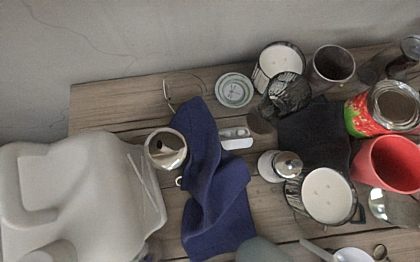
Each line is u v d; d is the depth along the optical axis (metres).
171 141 0.311
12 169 0.179
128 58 0.419
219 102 0.465
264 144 0.438
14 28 0.307
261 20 0.362
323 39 0.447
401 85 0.347
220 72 0.484
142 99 0.470
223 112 0.459
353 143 0.396
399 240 0.386
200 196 0.357
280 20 0.369
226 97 0.458
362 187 0.413
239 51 0.449
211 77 0.481
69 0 0.274
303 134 0.422
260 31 0.392
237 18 0.350
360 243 0.386
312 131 0.424
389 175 0.382
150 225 0.299
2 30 0.307
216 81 0.478
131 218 0.238
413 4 0.376
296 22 0.380
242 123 0.451
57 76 0.447
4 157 0.178
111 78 0.487
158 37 0.369
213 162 0.371
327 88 0.385
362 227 0.394
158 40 0.377
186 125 0.427
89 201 0.214
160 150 0.288
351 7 0.361
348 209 0.331
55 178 0.221
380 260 0.373
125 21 0.323
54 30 0.321
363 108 0.345
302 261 0.381
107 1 0.284
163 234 0.398
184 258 0.387
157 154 0.307
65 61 0.400
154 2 0.296
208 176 0.360
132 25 0.333
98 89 0.479
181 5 0.307
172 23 0.340
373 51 0.490
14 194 0.173
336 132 0.400
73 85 0.483
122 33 0.347
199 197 0.361
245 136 0.425
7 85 0.455
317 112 0.431
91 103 0.470
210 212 0.368
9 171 0.176
